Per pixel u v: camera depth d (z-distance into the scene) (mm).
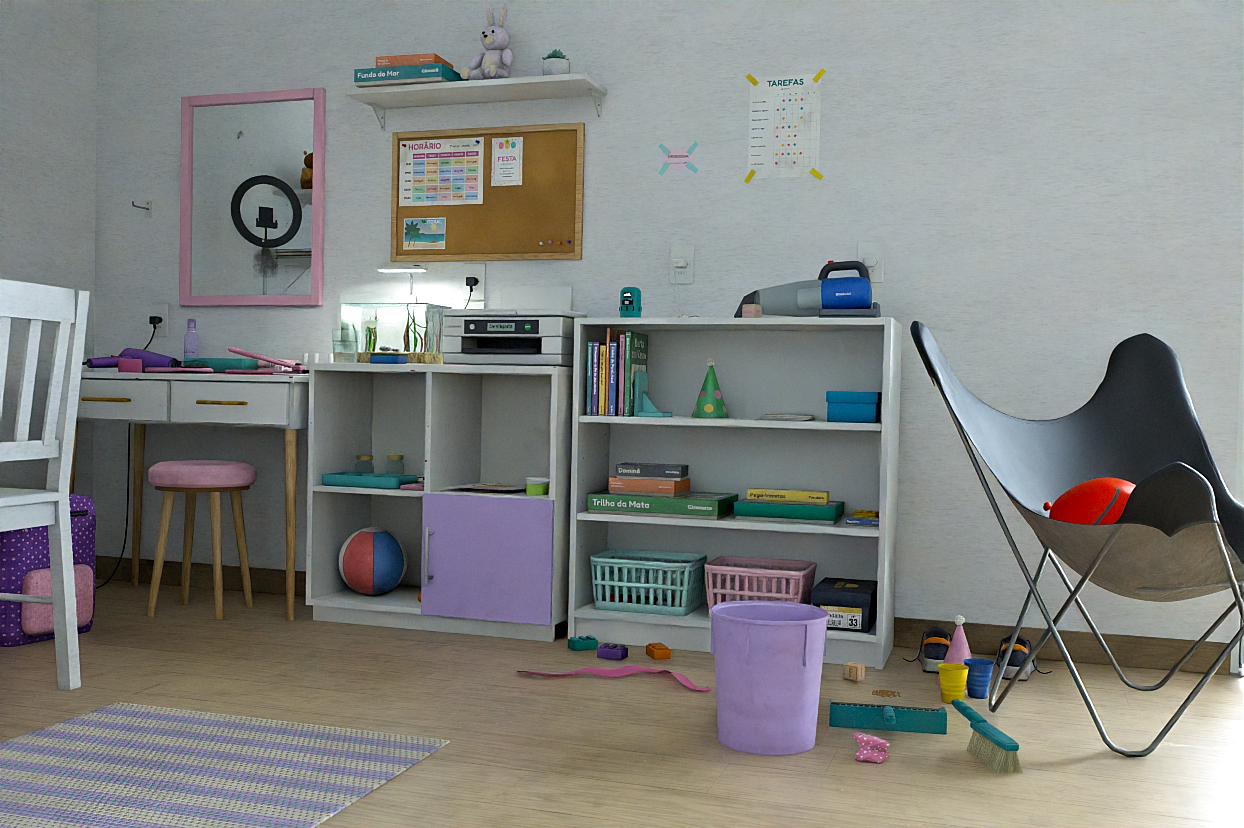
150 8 4226
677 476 3391
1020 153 3325
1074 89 3279
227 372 3843
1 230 3921
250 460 4127
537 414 3760
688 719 2628
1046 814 2076
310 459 3620
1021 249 3328
